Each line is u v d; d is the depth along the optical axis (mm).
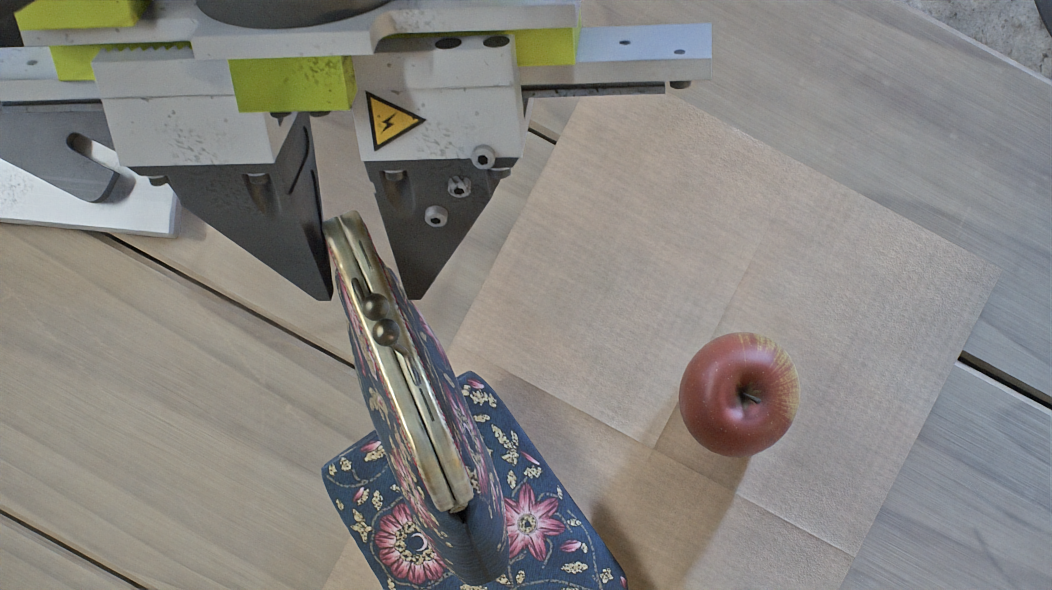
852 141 688
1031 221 686
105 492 683
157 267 688
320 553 682
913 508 682
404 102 370
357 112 372
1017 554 681
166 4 370
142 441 684
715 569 676
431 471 390
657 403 679
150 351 685
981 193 687
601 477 678
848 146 688
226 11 355
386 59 362
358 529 645
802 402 679
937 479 682
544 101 689
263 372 685
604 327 680
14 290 686
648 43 375
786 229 681
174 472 683
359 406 684
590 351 680
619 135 683
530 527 645
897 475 682
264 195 402
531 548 645
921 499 682
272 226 409
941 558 681
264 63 355
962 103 688
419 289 430
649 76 370
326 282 433
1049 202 686
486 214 687
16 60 399
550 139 696
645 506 677
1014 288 685
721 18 690
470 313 680
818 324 680
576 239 681
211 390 684
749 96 688
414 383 393
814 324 680
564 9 351
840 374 679
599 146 683
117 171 672
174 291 686
